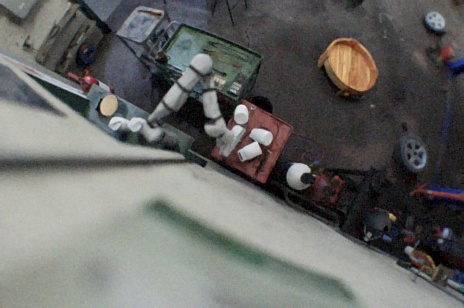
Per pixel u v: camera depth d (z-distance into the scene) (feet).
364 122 7.379
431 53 7.384
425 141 7.343
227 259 0.766
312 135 7.364
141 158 1.427
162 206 0.962
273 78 7.445
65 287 0.240
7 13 2.491
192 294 0.453
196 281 0.522
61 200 0.486
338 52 6.856
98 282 0.313
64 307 0.199
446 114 7.358
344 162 7.324
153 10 4.407
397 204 4.332
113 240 0.489
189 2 7.599
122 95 7.445
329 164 7.324
